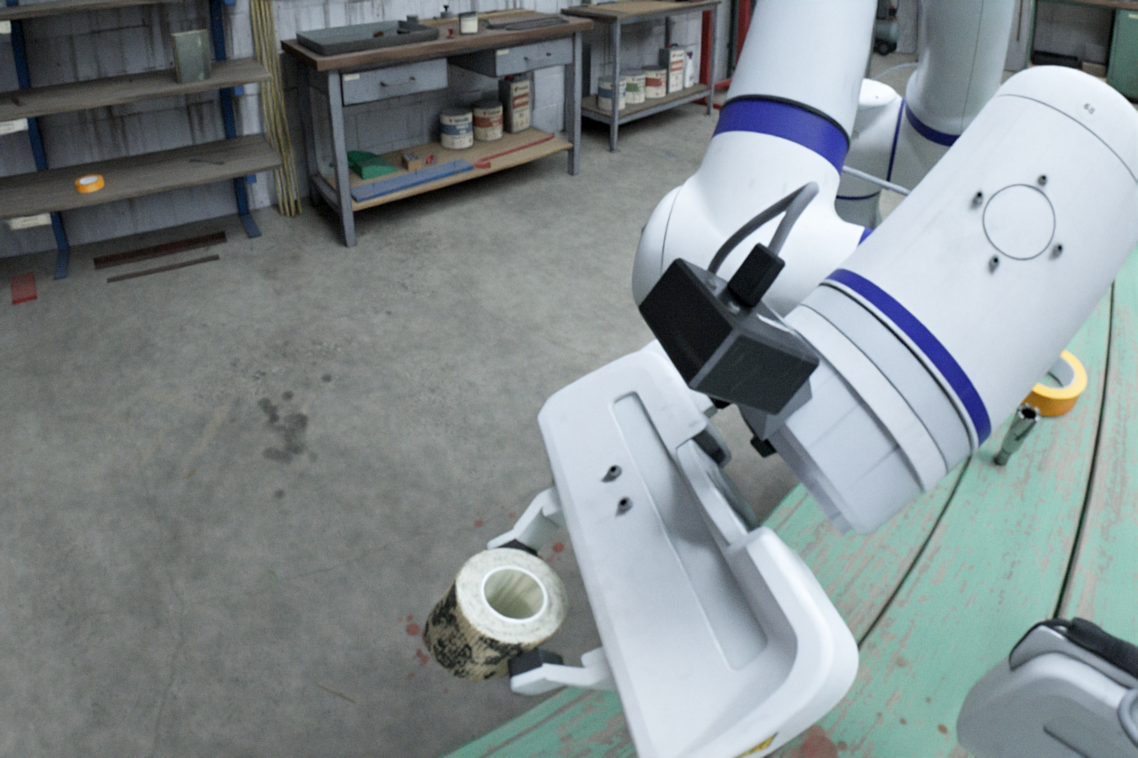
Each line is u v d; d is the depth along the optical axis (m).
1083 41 3.586
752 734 0.069
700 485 0.157
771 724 0.069
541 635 0.145
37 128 2.076
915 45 5.285
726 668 0.096
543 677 0.128
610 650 0.123
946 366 0.125
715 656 0.102
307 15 2.735
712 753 0.069
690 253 0.316
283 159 2.604
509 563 0.180
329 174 2.675
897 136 0.728
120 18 2.265
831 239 0.276
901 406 0.127
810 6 0.364
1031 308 0.118
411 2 3.030
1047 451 0.315
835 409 0.139
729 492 0.159
